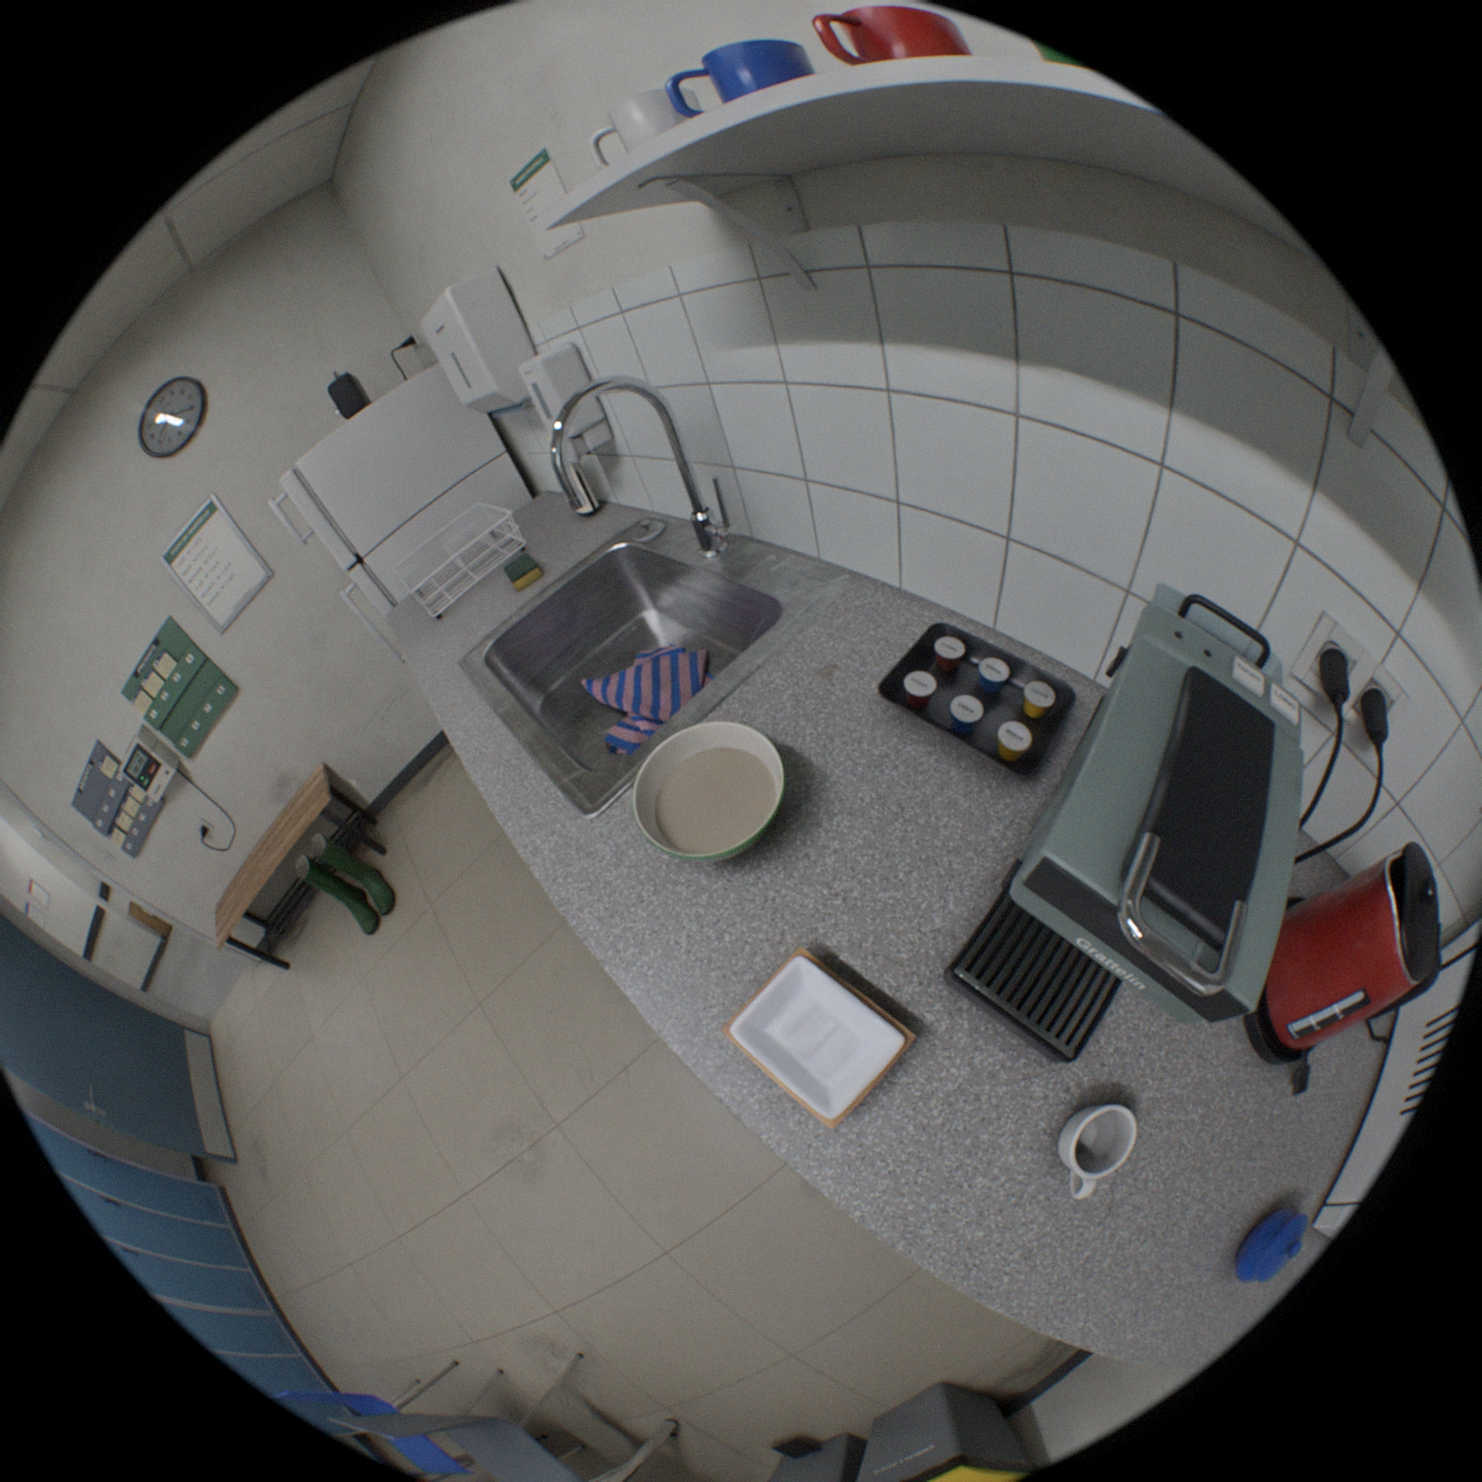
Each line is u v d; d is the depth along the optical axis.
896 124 0.092
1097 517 0.341
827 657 0.604
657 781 0.509
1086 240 0.133
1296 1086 0.121
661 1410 0.423
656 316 0.518
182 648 1.018
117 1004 0.857
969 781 0.460
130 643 0.809
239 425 0.814
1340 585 0.134
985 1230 0.221
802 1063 0.339
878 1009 0.338
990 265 0.217
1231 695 0.164
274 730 1.492
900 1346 0.498
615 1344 0.626
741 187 0.265
